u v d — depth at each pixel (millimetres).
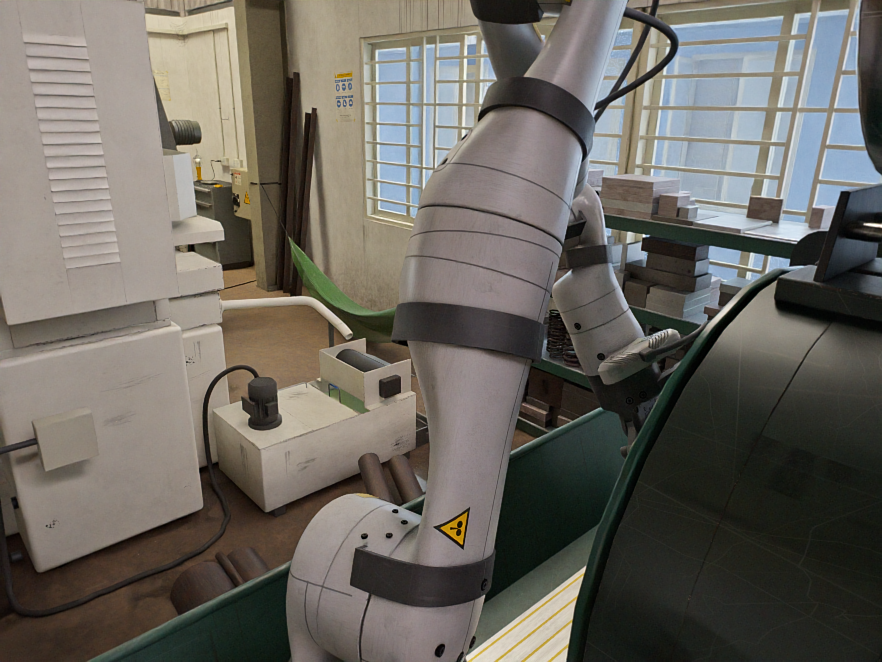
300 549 365
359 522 367
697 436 358
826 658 287
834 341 362
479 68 3873
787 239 2190
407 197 4643
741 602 315
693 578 332
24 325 1999
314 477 2693
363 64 4624
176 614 2104
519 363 357
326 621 347
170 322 2312
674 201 2487
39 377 2048
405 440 3014
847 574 291
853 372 341
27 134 1711
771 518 318
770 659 303
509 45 459
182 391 2391
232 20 5901
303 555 361
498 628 869
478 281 341
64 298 1876
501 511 946
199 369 2745
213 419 2853
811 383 346
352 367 2844
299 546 367
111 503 2319
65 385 2107
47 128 1738
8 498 2364
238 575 2082
